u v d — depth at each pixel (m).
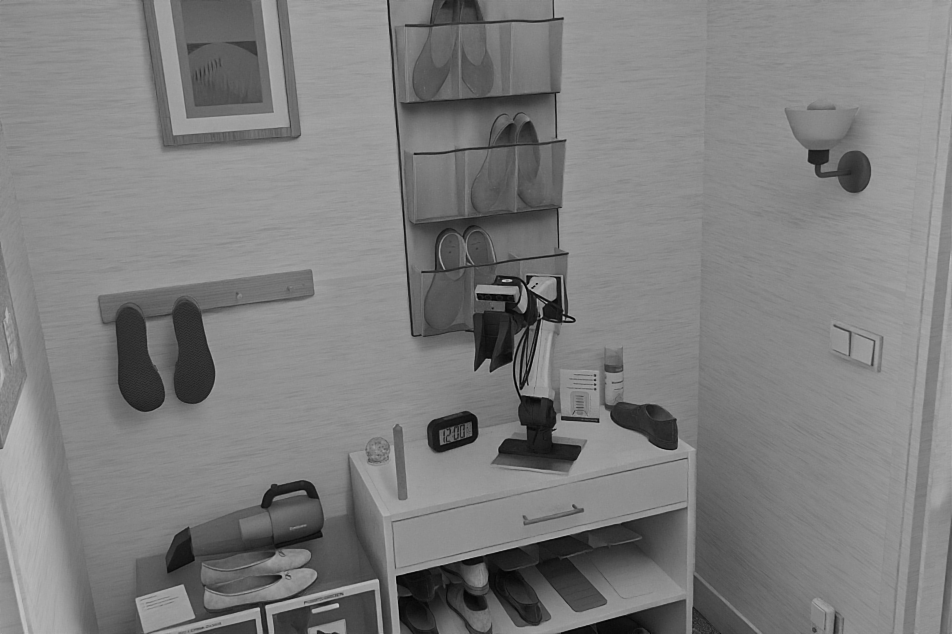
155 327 2.140
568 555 2.378
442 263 2.275
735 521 2.629
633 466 2.244
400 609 2.348
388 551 2.071
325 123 2.154
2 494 1.346
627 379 2.622
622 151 2.434
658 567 2.525
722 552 2.719
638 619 2.700
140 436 2.192
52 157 1.978
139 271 2.096
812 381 2.222
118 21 1.955
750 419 2.487
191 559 2.190
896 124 1.865
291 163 2.150
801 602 2.391
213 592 2.004
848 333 2.056
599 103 2.377
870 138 1.937
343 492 2.409
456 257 2.319
